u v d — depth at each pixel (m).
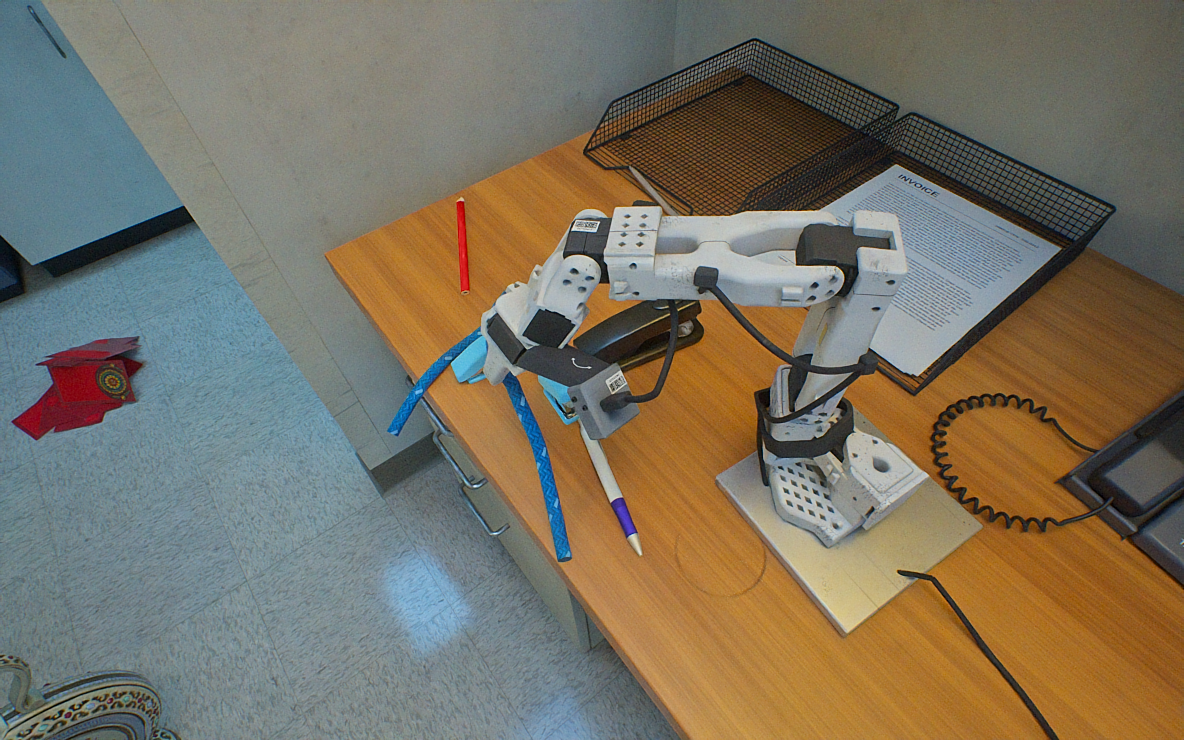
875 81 0.799
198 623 1.189
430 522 1.302
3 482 1.391
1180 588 0.465
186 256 1.844
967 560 0.482
